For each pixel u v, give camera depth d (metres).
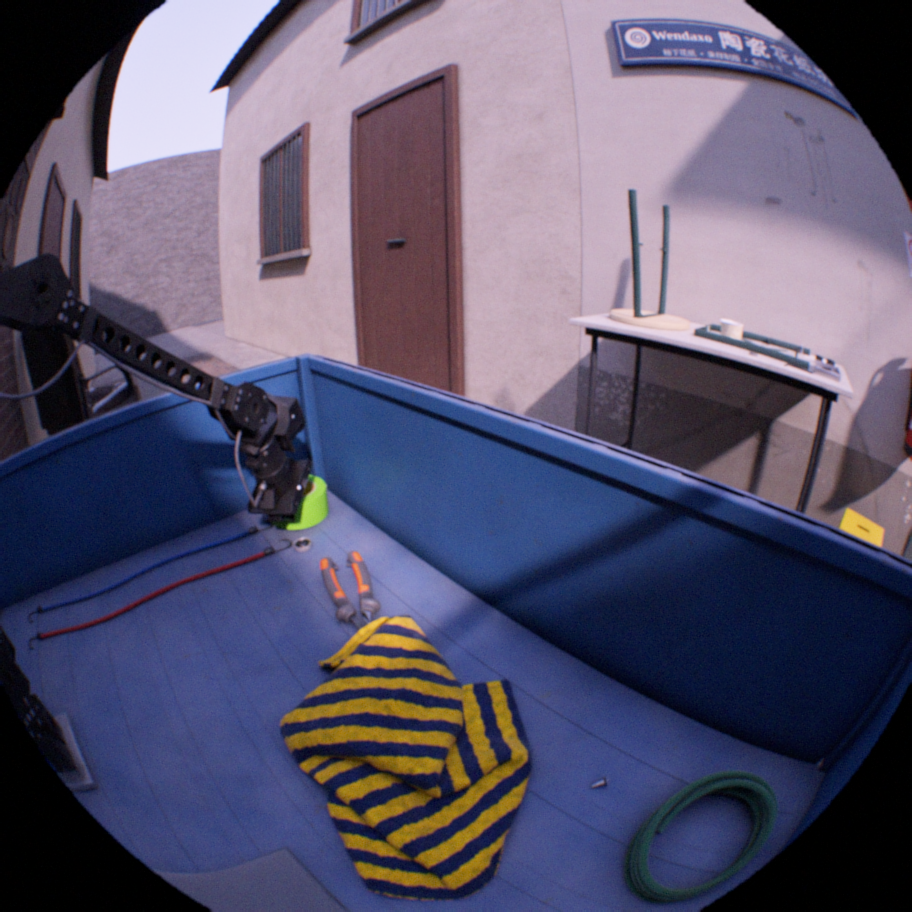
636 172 1.527
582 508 0.442
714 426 1.632
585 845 0.257
